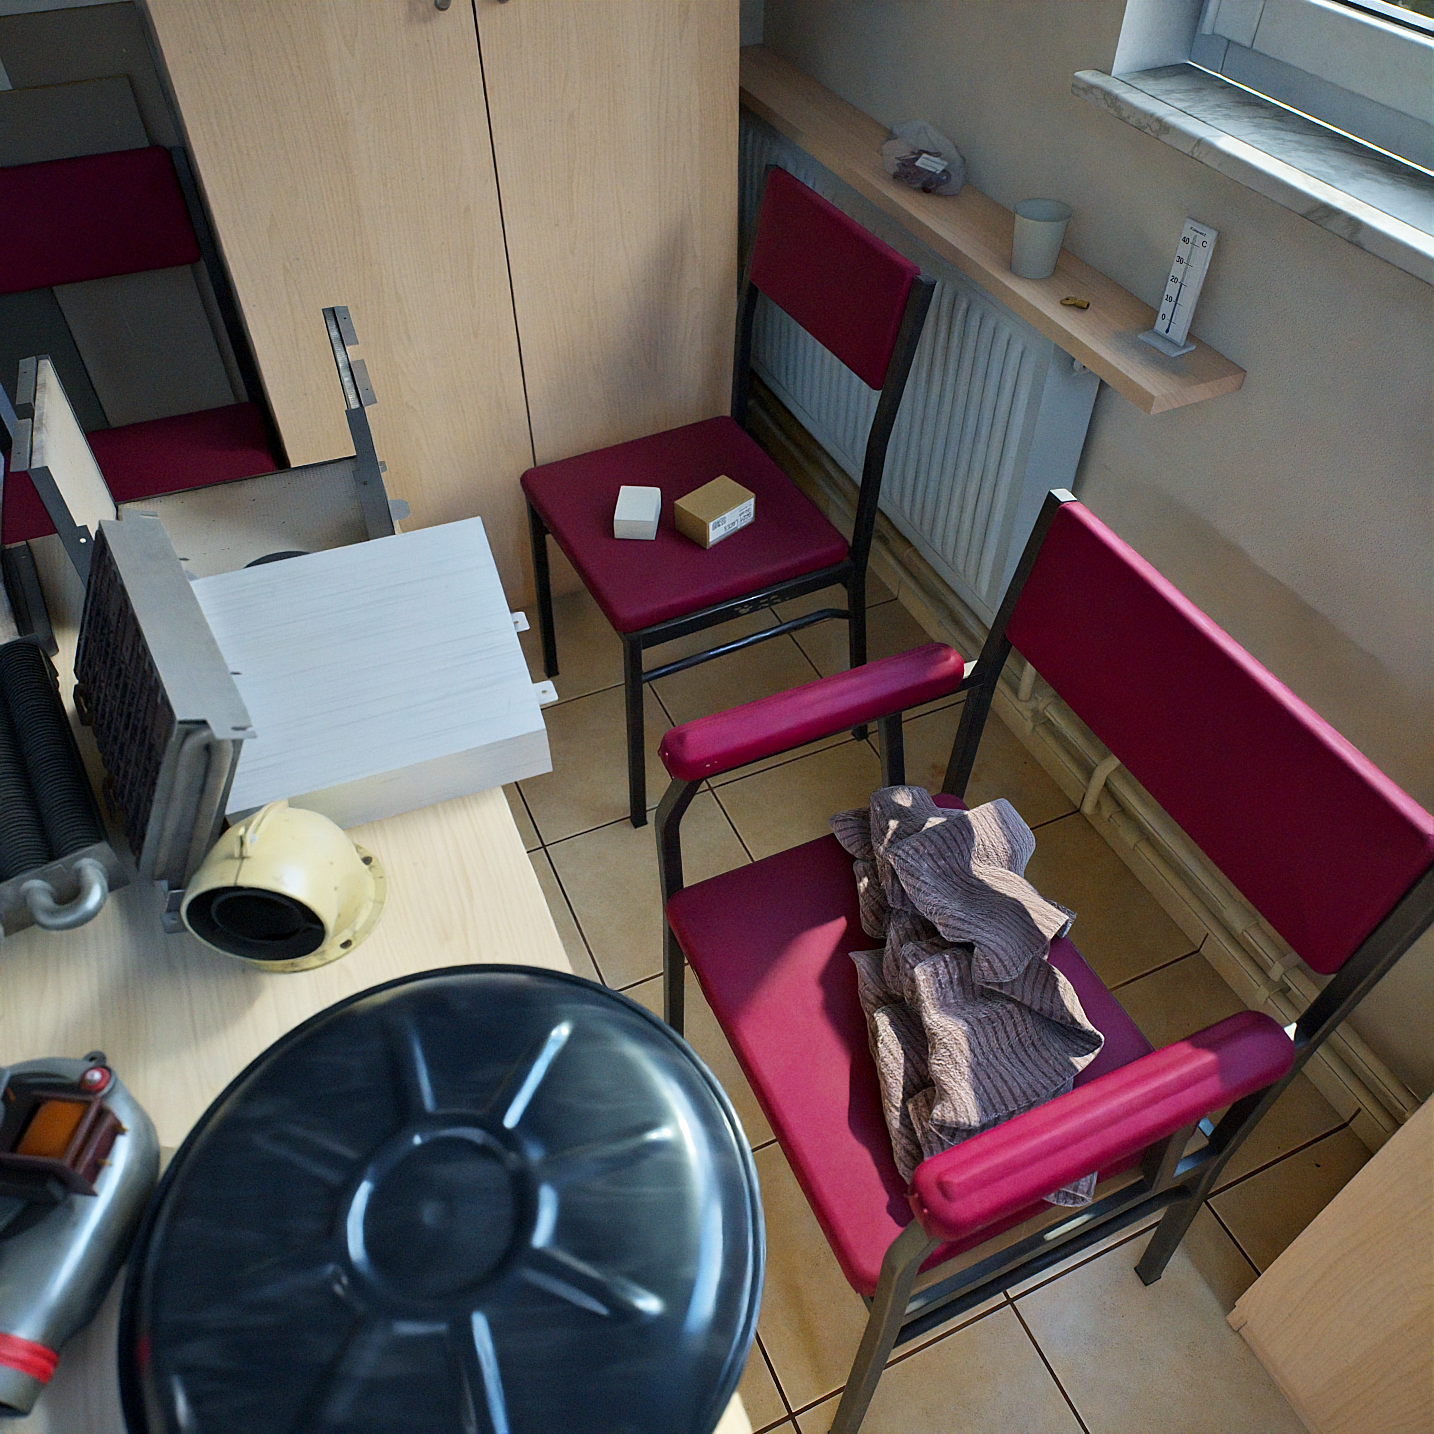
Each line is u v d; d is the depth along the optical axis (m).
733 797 2.000
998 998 1.124
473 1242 0.685
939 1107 1.059
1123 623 1.091
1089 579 1.122
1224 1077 0.924
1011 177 1.660
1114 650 1.104
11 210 1.745
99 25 1.752
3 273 1.784
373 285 1.772
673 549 1.731
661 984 1.749
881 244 1.544
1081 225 1.558
